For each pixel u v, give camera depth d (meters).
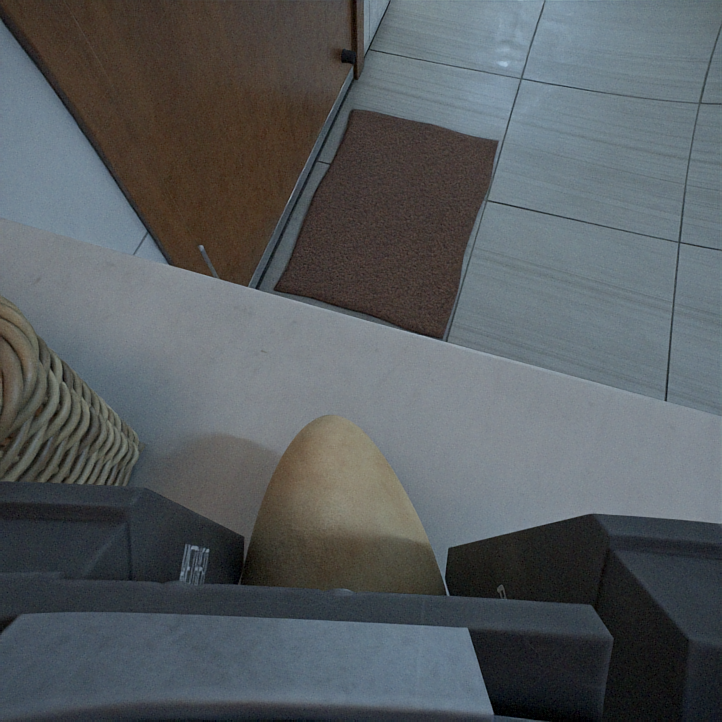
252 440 0.199
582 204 1.190
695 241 1.139
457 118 1.315
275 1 0.846
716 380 1.002
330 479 0.137
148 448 0.199
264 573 0.131
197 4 0.655
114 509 0.063
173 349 0.217
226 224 0.888
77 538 0.059
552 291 1.094
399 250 1.142
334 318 0.222
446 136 1.279
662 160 1.240
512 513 0.186
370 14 1.365
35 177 0.487
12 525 0.061
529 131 1.290
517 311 1.075
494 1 1.503
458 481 0.191
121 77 0.560
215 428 0.202
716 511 0.186
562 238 1.151
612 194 1.201
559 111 1.317
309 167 1.219
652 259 1.123
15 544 0.058
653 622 0.057
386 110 1.332
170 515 0.079
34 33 0.449
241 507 0.189
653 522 0.069
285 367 0.212
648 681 0.058
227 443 0.199
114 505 0.063
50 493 0.065
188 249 0.764
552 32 1.441
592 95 1.337
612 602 0.064
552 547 0.081
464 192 1.203
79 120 0.512
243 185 0.911
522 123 1.302
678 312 1.066
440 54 1.418
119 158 0.570
